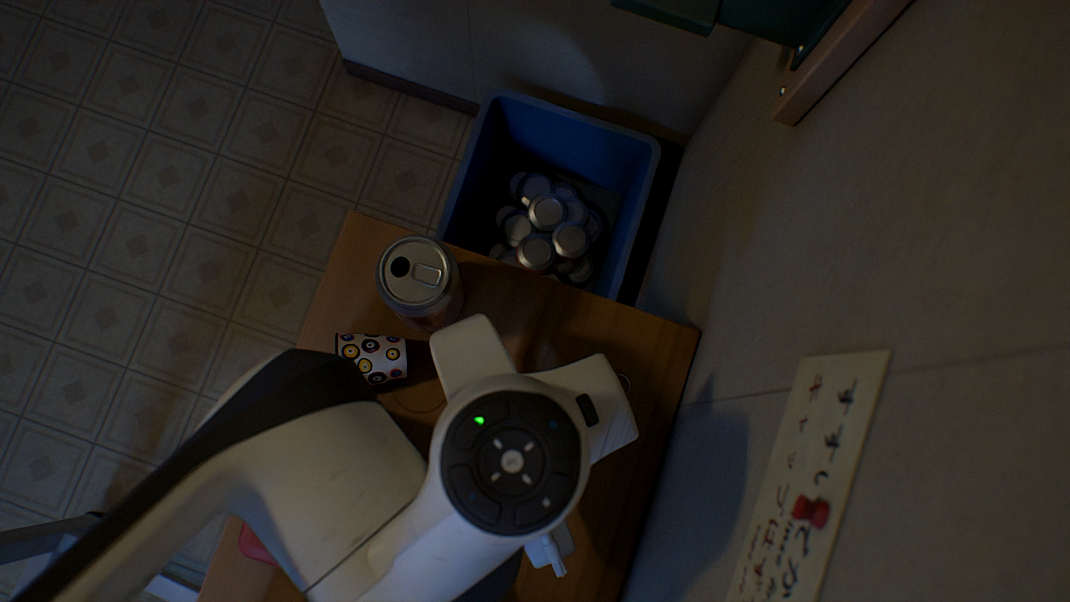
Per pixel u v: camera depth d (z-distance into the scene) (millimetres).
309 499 398
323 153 1601
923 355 306
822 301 439
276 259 1565
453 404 397
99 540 350
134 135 1600
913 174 375
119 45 1630
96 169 1587
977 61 348
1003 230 280
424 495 382
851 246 424
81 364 1525
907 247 354
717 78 1161
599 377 530
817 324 435
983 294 279
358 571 394
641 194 1330
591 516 699
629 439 527
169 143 1599
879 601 278
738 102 982
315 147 1603
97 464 1495
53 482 1488
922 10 440
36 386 1516
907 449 294
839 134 515
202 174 1590
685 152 1384
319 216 1580
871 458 320
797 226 539
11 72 1616
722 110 1101
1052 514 209
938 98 376
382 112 1618
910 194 371
